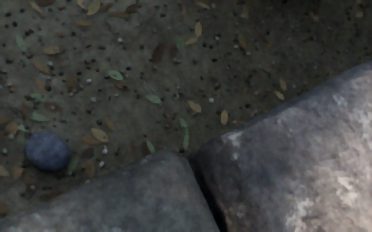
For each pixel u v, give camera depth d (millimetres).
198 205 318
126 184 305
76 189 304
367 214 367
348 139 382
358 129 389
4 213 947
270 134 356
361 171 377
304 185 353
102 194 298
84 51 1126
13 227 274
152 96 1151
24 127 1018
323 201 355
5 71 1036
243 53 1284
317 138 371
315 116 376
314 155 365
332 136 377
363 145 386
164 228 305
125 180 307
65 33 1121
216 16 1290
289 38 1357
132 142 1100
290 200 345
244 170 339
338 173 368
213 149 348
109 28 1167
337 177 367
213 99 1205
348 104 393
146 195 308
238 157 341
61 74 1085
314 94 387
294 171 354
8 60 1046
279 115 364
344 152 376
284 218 339
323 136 373
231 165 342
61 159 977
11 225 275
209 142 356
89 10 1162
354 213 362
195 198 319
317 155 366
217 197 358
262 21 1342
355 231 358
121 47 1164
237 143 344
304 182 354
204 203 329
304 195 351
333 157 371
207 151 351
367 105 401
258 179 341
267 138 354
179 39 1228
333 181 364
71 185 1021
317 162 364
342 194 363
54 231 280
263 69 1292
